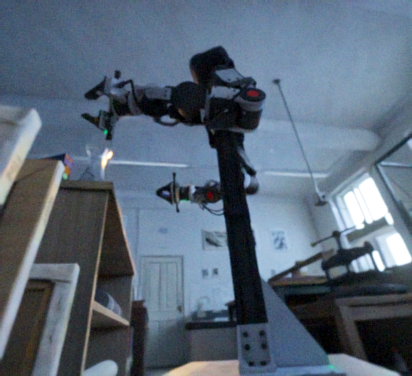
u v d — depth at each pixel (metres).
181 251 5.755
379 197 4.819
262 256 6.051
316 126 4.613
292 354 0.416
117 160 4.388
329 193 6.259
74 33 3.001
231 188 0.608
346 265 1.912
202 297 4.833
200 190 0.927
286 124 4.477
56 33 2.987
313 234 6.648
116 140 4.698
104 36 3.056
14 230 0.256
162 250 5.686
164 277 5.378
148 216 6.062
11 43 3.050
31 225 0.262
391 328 1.859
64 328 0.353
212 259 5.788
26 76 3.444
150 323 4.876
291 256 6.190
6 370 0.320
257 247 6.148
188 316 5.062
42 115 3.695
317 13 2.973
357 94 4.086
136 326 1.919
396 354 1.406
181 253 5.730
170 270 5.489
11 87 3.575
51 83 3.565
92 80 3.571
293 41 3.256
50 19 2.851
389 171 4.624
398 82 3.922
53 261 0.507
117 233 0.868
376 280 2.006
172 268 5.520
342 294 1.723
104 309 0.634
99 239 0.548
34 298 0.379
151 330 4.816
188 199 0.938
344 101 4.202
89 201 0.591
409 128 4.271
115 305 1.005
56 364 0.328
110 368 1.033
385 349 1.899
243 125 0.531
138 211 6.083
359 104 4.280
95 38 3.069
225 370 0.425
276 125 4.410
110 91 0.485
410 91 4.078
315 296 2.578
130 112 0.552
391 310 1.444
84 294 0.486
